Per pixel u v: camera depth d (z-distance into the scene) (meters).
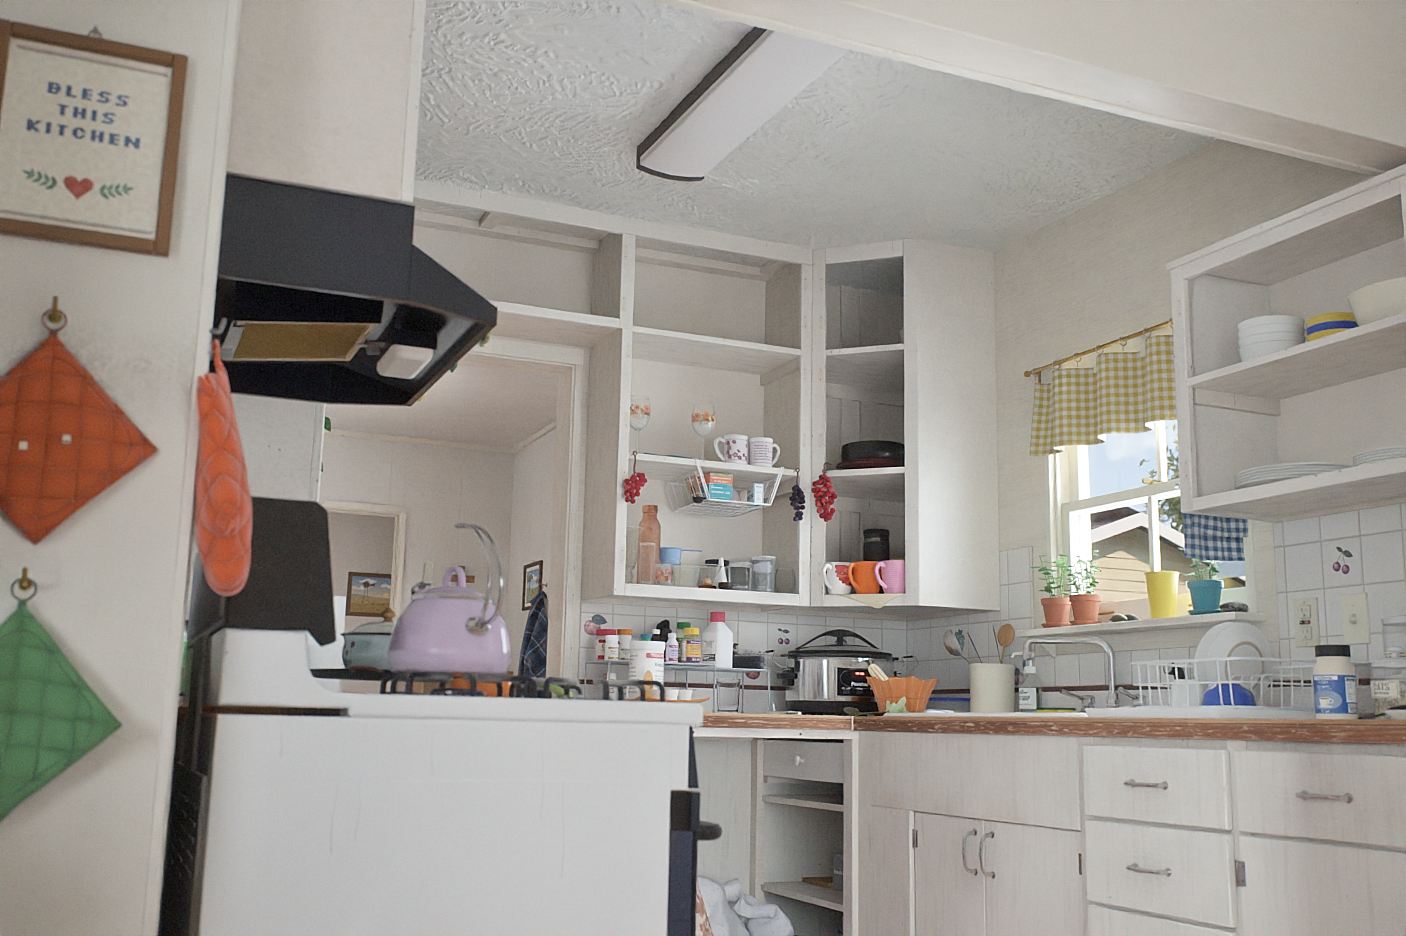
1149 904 2.815
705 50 3.273
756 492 4.400
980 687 4.155
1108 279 4.059
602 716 2.001
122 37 1.790
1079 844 3.077
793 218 4.342
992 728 3.343
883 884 3.782
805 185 4.077
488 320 2.139
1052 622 4.027
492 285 4.463
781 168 3.959
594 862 1.961
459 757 1.909
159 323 1.751
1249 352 3.237
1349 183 3.281
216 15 1.844
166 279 1.763
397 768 1.873
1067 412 4.077
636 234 4.360
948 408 4.432
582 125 3.698
